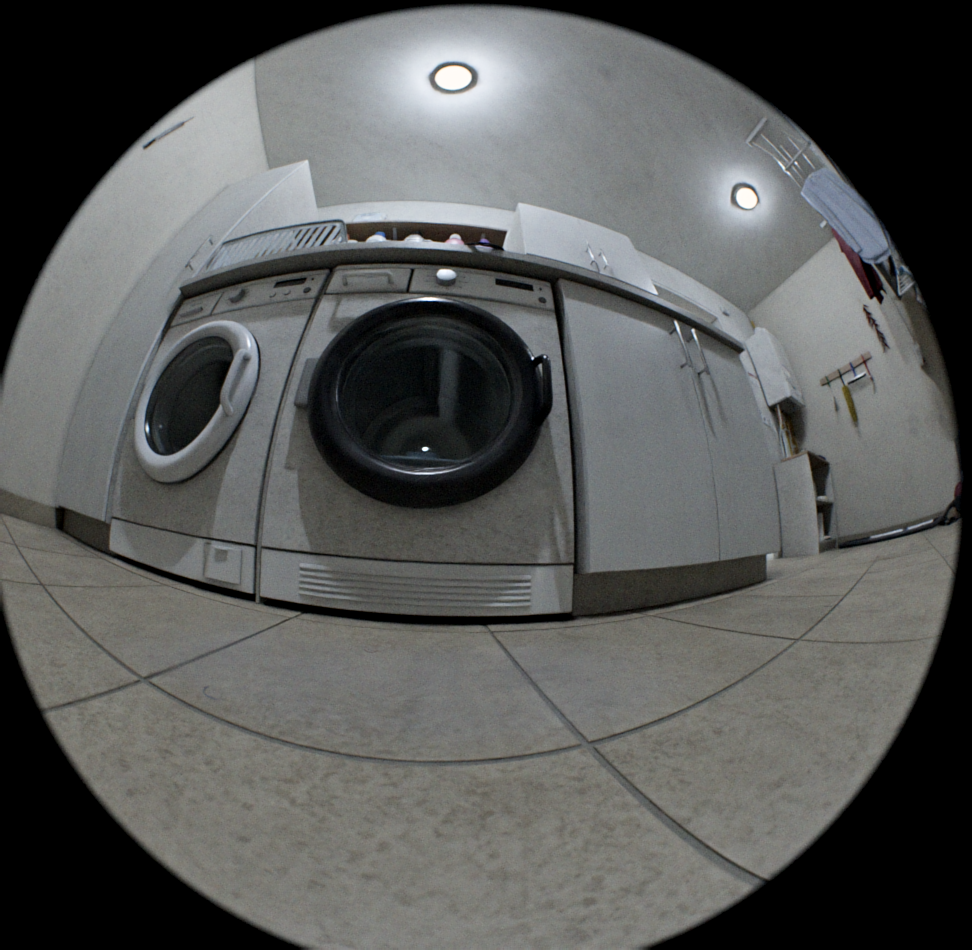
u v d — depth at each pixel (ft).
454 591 1.659
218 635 0.807
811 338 4.240
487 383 2.788
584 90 1.583
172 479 1.428
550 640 1.319
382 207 4.971
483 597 1.678
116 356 1.409
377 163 3.845
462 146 3.590
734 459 2.161
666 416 2.083
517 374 1.871
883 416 2.077
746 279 5.385
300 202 3.153
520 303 2.157
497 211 5.417
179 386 1.771
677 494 1.951
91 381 1.272
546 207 5.270
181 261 1.755
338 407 1.669
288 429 1.694
